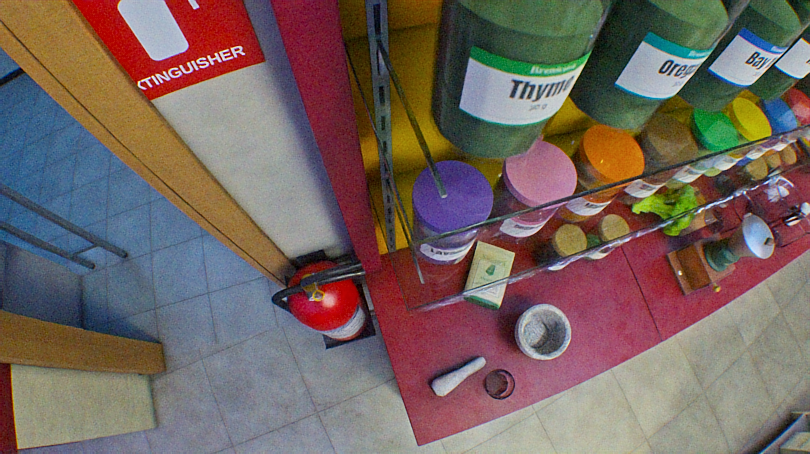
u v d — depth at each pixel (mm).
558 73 168
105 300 1695
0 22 159
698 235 908
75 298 1638
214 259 1795
